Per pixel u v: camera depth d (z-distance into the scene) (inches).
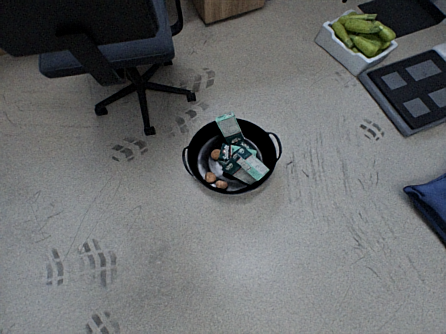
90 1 16.85
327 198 38.29
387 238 36.17
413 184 38.80
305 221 37.18
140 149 41.61
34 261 35.92
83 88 45.96
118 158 41.12
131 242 36.59
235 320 33.01
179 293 34.21
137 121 43.42
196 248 36.15
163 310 33.54
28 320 33.41
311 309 33.29
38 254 36.24
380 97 42.30
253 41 49.04
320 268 34.97
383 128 42.16
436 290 33.80
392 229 36.58
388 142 41.27
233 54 48.04
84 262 35.76
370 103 43.85
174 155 41.14
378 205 37.80
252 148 39.53
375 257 35.33
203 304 33.70
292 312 33.21
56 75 26.33
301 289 34.12
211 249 36.07
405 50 47.66
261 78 46.04
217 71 46.74
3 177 40.34
